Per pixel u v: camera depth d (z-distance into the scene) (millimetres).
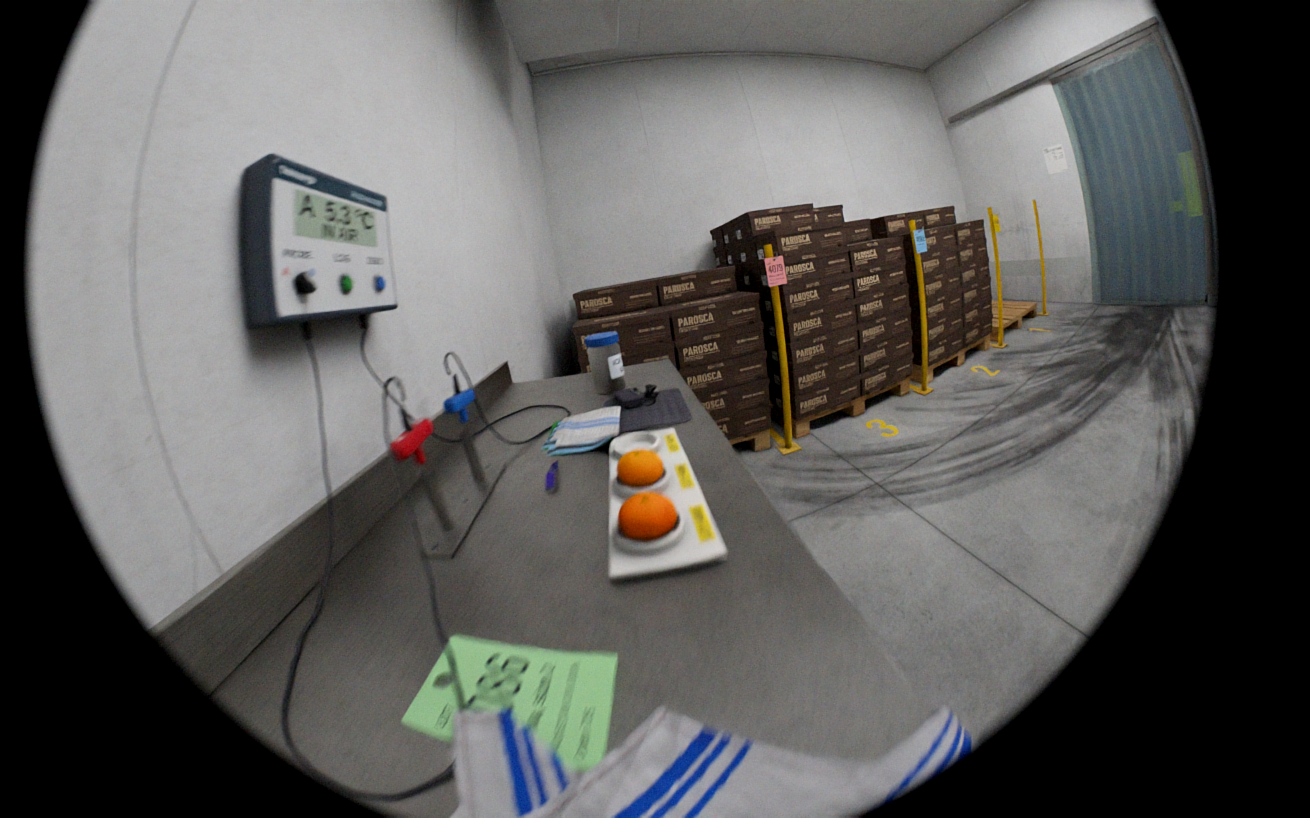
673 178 3259
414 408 655
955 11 1988
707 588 235
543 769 56
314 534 235
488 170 1520
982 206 3059
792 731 68
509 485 484
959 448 1117
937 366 2094
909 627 432
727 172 3275
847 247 1889
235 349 255
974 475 889
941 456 1141
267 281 282
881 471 1267
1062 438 658
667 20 2691
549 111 3246
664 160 3261
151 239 141
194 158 198
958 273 1919
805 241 1881
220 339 234
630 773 57
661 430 629
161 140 141
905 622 458
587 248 3221
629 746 80
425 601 221
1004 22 1755
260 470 237
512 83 2261
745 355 1857
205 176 219
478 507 411
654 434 562
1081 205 1501
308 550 214
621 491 409
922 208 3340
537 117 3241
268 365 307
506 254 1641
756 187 3279
